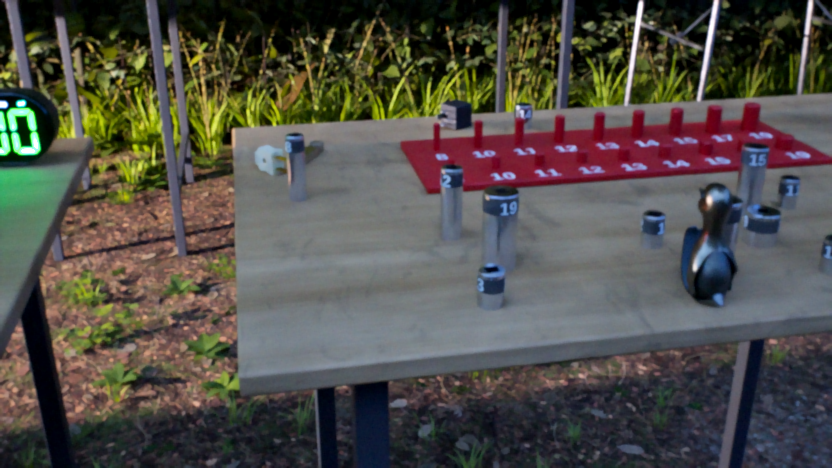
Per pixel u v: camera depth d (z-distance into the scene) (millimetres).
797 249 723
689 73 3846
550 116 1086
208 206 2846
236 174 895
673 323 611
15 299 649
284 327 608
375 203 820
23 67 2256
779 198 805
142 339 2076
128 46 3344
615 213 796
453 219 733
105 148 3161
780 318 619
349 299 645
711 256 621
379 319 618
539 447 1692
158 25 2241
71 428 1757
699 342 613
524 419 1778
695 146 949
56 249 2463
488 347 583
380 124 1057
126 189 2943
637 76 3769
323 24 3956
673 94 3736
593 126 968
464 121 1036
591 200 826
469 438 1721
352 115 3426
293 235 753
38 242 741
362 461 644
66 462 1112
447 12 3578
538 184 859
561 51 2491
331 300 644
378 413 629
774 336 624
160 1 3301
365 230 762
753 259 706
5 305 639
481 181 851
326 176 889
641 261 703
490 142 964
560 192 845
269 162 888
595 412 1800
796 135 1010
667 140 969
